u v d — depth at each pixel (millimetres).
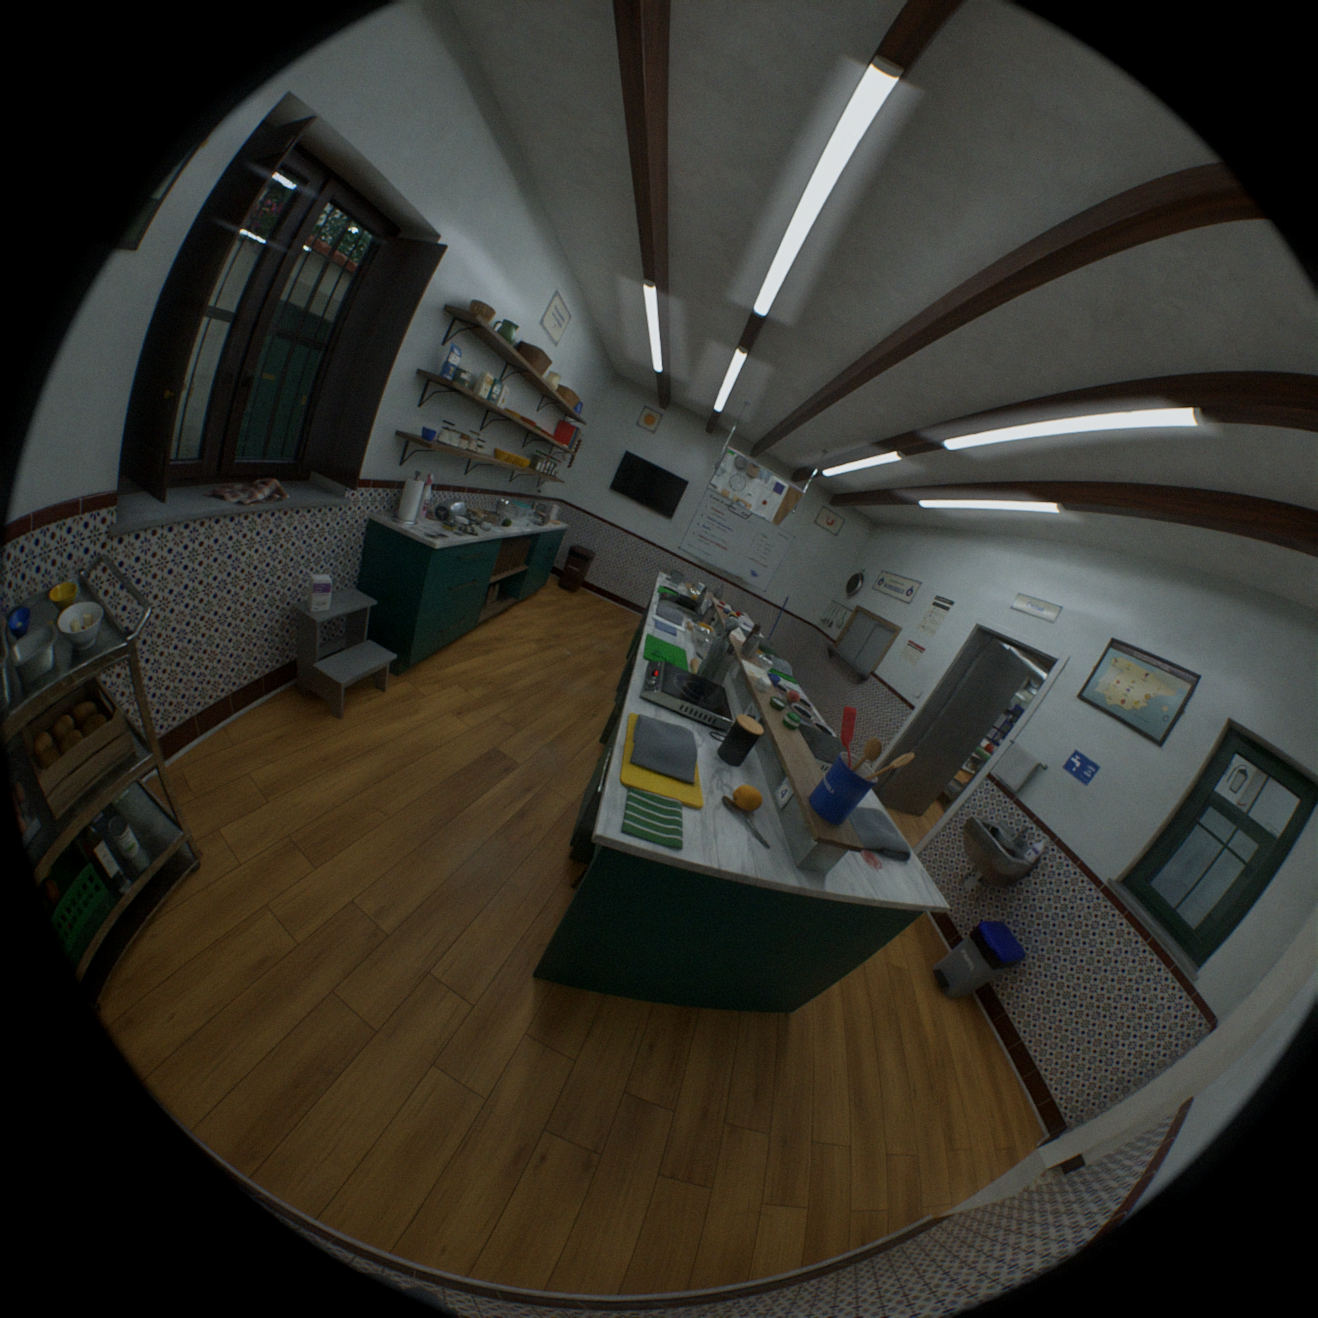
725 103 585
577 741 2274
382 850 1078
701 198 1106
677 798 906
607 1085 767
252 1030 334
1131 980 846
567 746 2185
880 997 1423
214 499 720
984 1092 936
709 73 466
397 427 1484
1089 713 1742
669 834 787
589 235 1602
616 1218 382
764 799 1103
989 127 331
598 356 3471
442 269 1129
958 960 1571
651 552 5140
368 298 967
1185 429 724
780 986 1108
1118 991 872
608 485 4781
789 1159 654
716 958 984
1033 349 1029
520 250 1490
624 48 333
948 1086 978
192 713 781
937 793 3540
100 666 226
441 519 1977
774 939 965
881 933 1025
